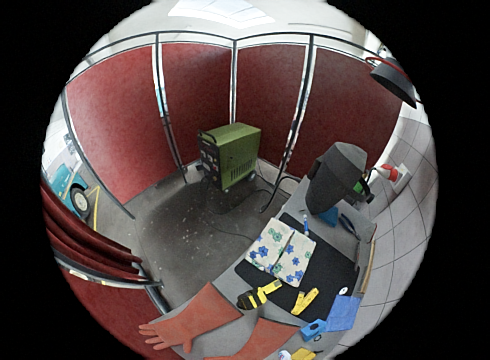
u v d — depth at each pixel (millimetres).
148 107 732
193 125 1237
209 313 167
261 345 87
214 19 826
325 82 578
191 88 927
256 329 136
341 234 345
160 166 1187
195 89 965
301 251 310
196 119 1218
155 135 953
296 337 95
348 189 240
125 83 413
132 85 479
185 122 1137
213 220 1282
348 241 316
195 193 1545
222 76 1059
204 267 904
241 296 200
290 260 288
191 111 1107
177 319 134
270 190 1644
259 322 153
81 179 865
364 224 357
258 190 1619
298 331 113
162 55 469
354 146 254
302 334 97
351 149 238
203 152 1205
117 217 1090
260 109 1229
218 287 243
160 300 529
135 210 1238
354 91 432
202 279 815
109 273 232
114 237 873
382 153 470
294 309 168
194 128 1272
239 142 1118
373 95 307
